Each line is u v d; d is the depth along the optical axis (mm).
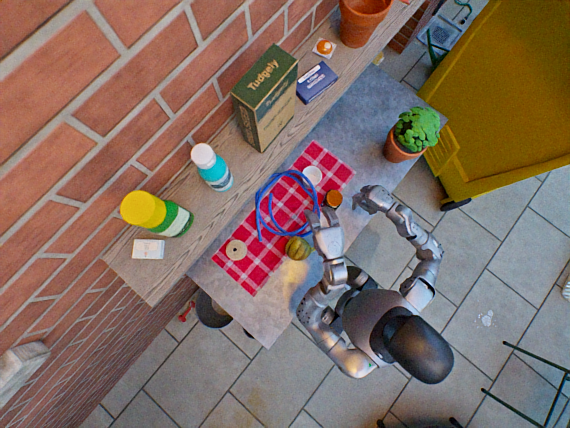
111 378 1489
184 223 563
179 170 625
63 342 729
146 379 1705
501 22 1089
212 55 464
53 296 555
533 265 1865
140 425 1658
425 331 538
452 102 1472
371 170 1071
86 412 1550
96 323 823
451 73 1408
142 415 1668
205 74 482
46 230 424
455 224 1911
